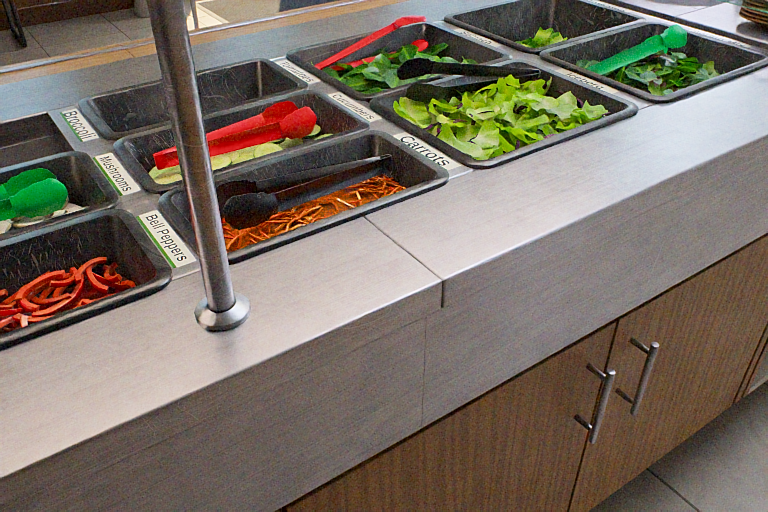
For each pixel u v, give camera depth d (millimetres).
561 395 986
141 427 543
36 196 810
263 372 592
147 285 663
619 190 813
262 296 657
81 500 557
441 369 770
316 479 735
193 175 538
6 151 1014
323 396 672
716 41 1226
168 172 924
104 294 766
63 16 4250
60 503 546
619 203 796
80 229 758
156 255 704
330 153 906
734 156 907
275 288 667
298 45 1247
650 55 1227
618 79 1173
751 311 1286
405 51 1245
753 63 1134
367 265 696
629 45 1297
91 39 3947
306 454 703
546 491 1136
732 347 1326
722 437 1580
